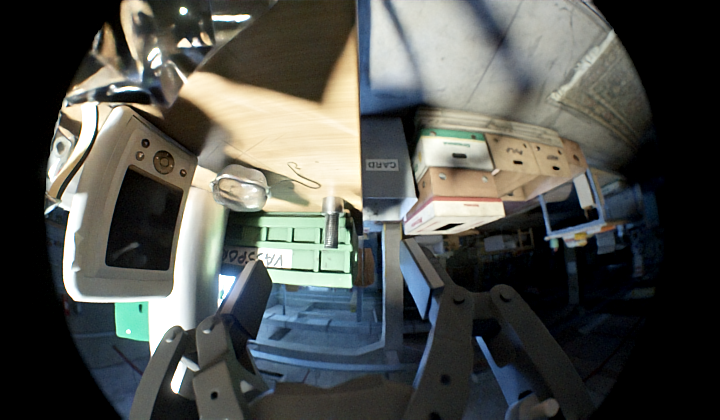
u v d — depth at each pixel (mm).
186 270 163
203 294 176
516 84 651
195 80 61
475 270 8182
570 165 1015
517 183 989
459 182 795
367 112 988
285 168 155
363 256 3476
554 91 600
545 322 3096
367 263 3579
